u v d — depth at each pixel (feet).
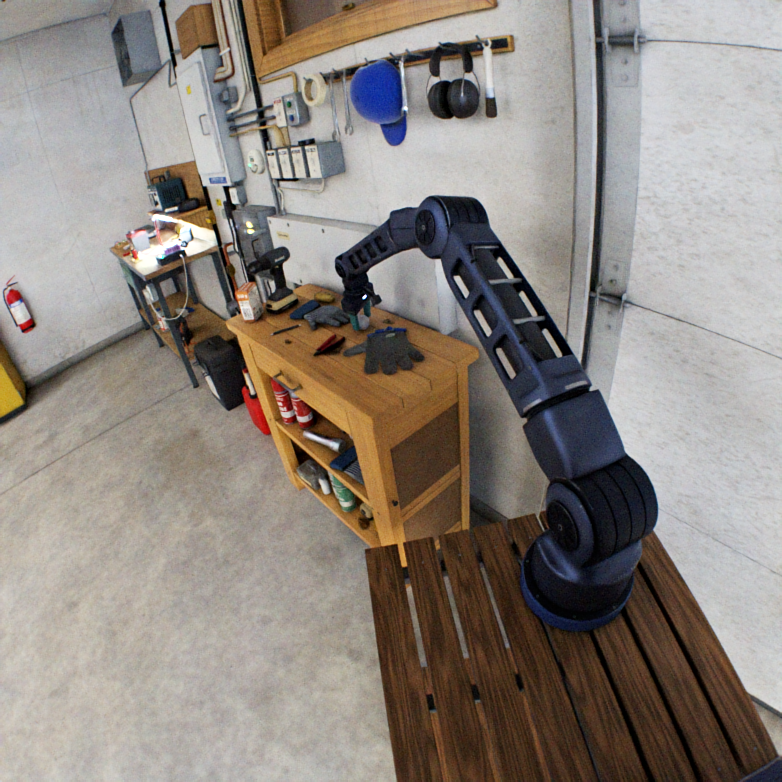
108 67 9.284
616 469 1.800
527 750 1.614
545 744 1.619
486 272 2.271
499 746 1.655
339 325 4.753
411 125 3.714
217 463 7.676
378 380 3.866
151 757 3.629
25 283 10.278
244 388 8.548
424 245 2.518
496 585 2.386
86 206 10.703
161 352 11.739
